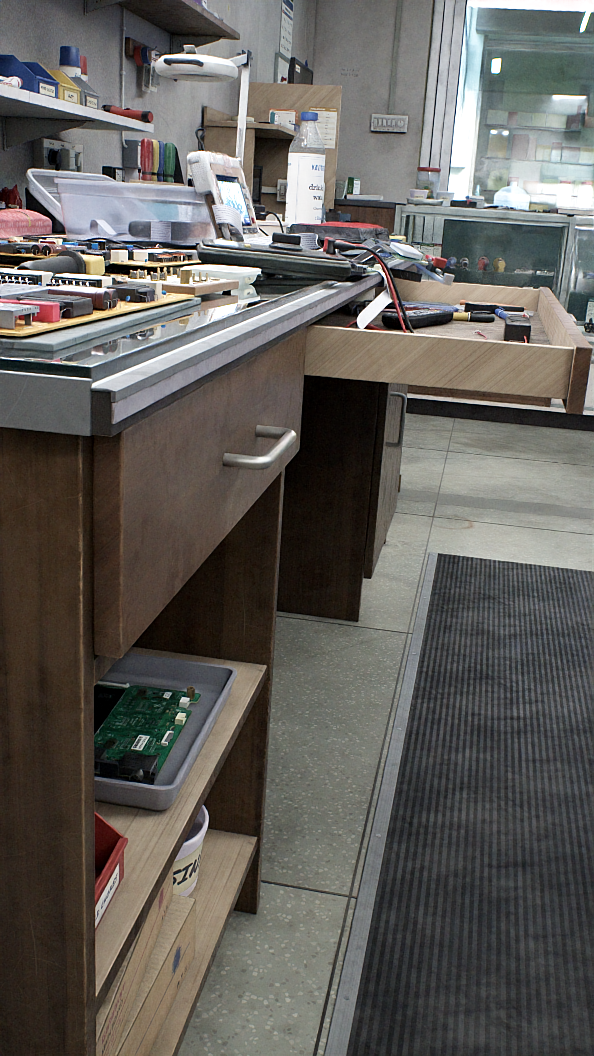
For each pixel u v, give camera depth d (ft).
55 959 2.110
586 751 5.768
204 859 3.985
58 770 1.964
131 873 2.656
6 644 1.899
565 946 4.192
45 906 2.072
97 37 8.984
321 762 5.484
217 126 12.317
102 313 2.134
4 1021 2.191
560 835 4.960
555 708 6.253
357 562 7.243
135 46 9.699
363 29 18.307
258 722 3.990
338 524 7.184
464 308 5.999
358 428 6.949
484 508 10.460
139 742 3.255
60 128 7.435
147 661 3.690
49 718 1.931
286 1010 3.773
